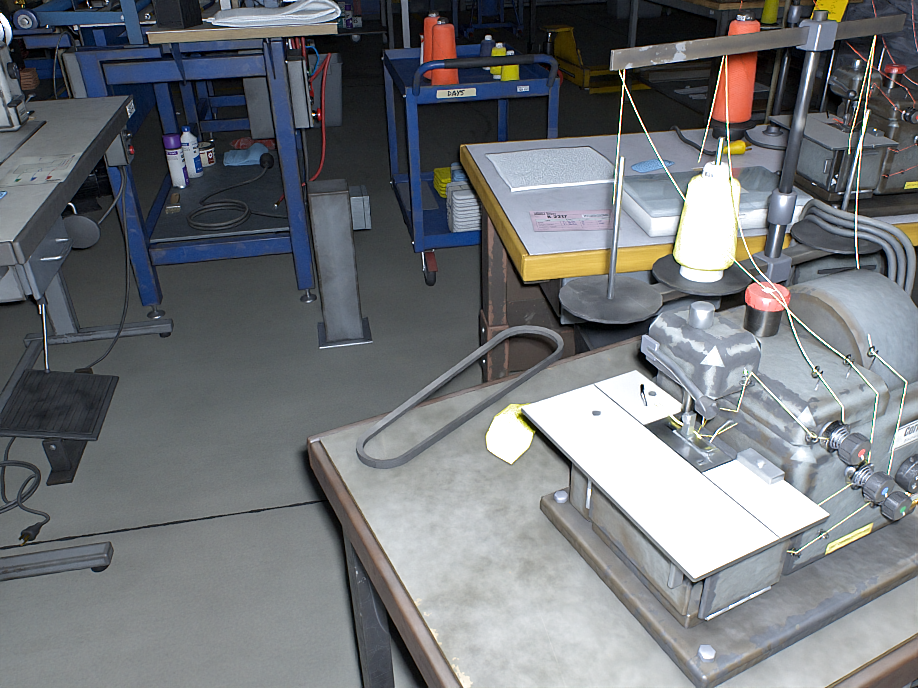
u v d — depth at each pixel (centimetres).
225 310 266.2
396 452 75.3
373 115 497.3
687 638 53.8
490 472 72.4
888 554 60.1
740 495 51.1
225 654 145.0
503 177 145.5
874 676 52.9
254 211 271.8
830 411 50.9
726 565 46.1
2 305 273.3
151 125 487.7
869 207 124.3
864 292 57.1
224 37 208.9
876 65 459.9
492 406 81.6
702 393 51.2
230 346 244.8
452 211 273.3
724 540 47.6
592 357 89.8
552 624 57.2
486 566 62.3
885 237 82.3
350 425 79.2
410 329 251.7
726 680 52.3
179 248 252.3
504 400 82.6
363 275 288.3
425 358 235.8
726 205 72.5
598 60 640.5
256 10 211.8
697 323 51.8
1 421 188.7
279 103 234.7
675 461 54.3
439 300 269.2
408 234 322.1
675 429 57.7
